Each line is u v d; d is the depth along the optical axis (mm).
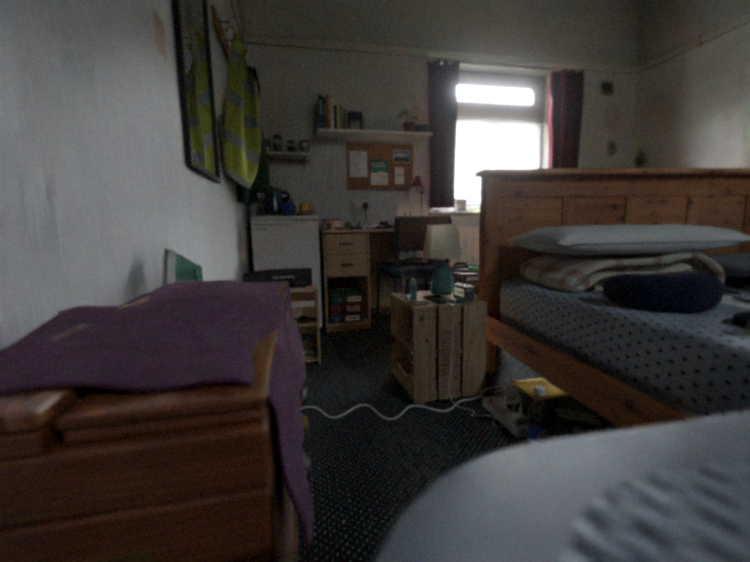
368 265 2554
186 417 207
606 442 115
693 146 2950
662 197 1822
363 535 847
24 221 454
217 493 207
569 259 1434
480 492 94
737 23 2611
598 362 1054
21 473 184
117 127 708
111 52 699
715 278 957
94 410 198
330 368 1891
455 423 1328
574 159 3247
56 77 531
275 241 2409
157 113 923
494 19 3052
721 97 2742
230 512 210
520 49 3133
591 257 1529
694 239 1258
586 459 106
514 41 3112
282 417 252
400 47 2894
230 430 206
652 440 115
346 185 2970
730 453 105
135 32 814
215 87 1656
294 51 2761
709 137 2834
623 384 927
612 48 3314
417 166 3074
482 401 1492
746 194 1867
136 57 813
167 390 219
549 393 1533
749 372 675
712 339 756
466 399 1498
